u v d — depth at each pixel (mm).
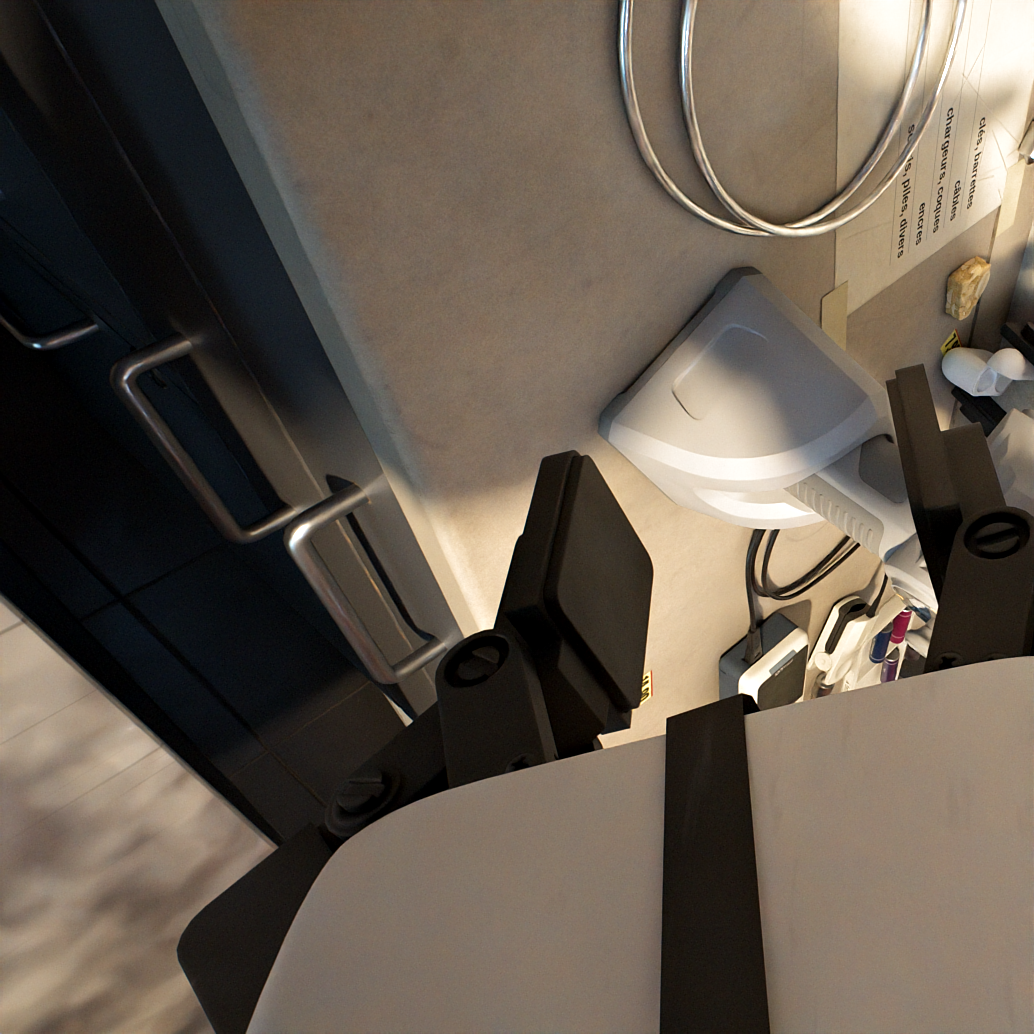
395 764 128
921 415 147
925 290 505
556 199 279
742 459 346
